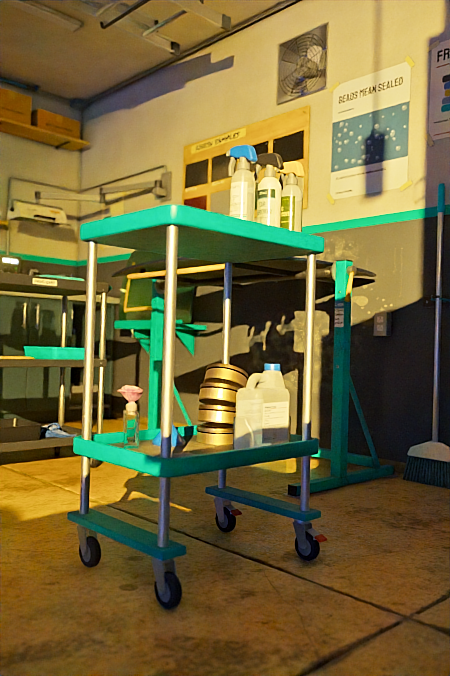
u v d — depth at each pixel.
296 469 2.942
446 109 2.813
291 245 1.609
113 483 2.541
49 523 1.961
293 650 1.186
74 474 2.690
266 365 1.679
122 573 1.555
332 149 3.270
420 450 2.716
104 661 1.124
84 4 3.235
